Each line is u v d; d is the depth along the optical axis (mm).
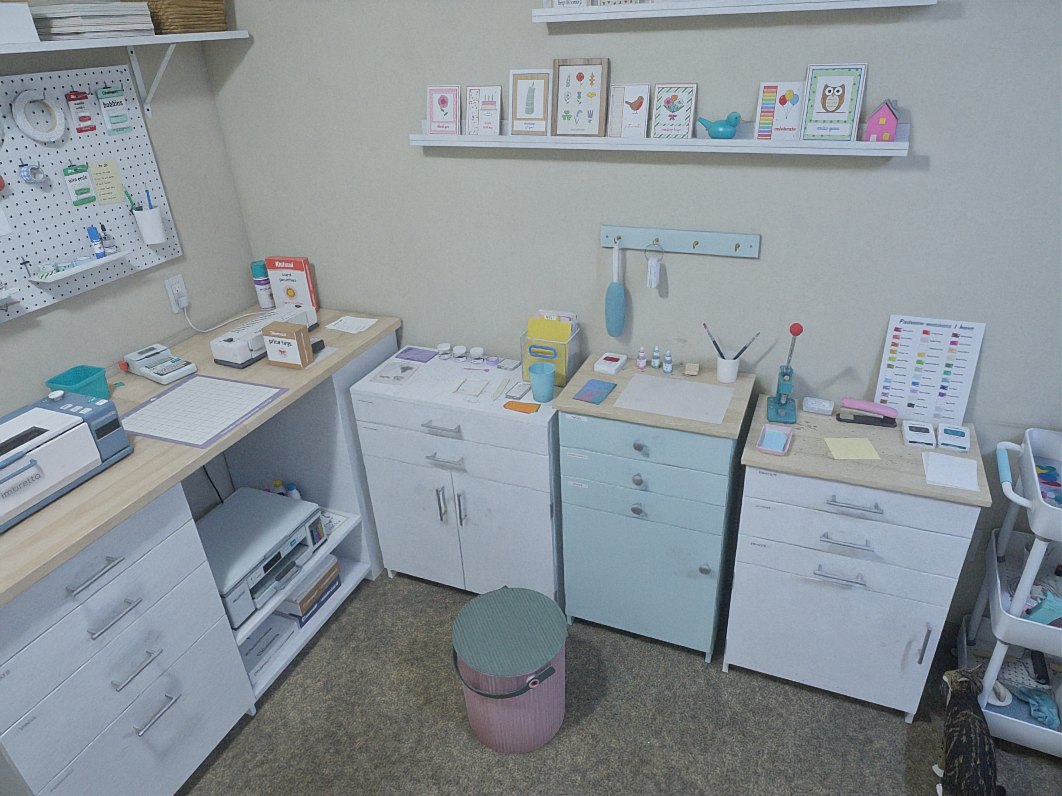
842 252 1821
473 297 2317
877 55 1601
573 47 1842
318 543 2299
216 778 1943
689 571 2049
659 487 1953
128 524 1596
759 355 2033
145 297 2218
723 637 2296
